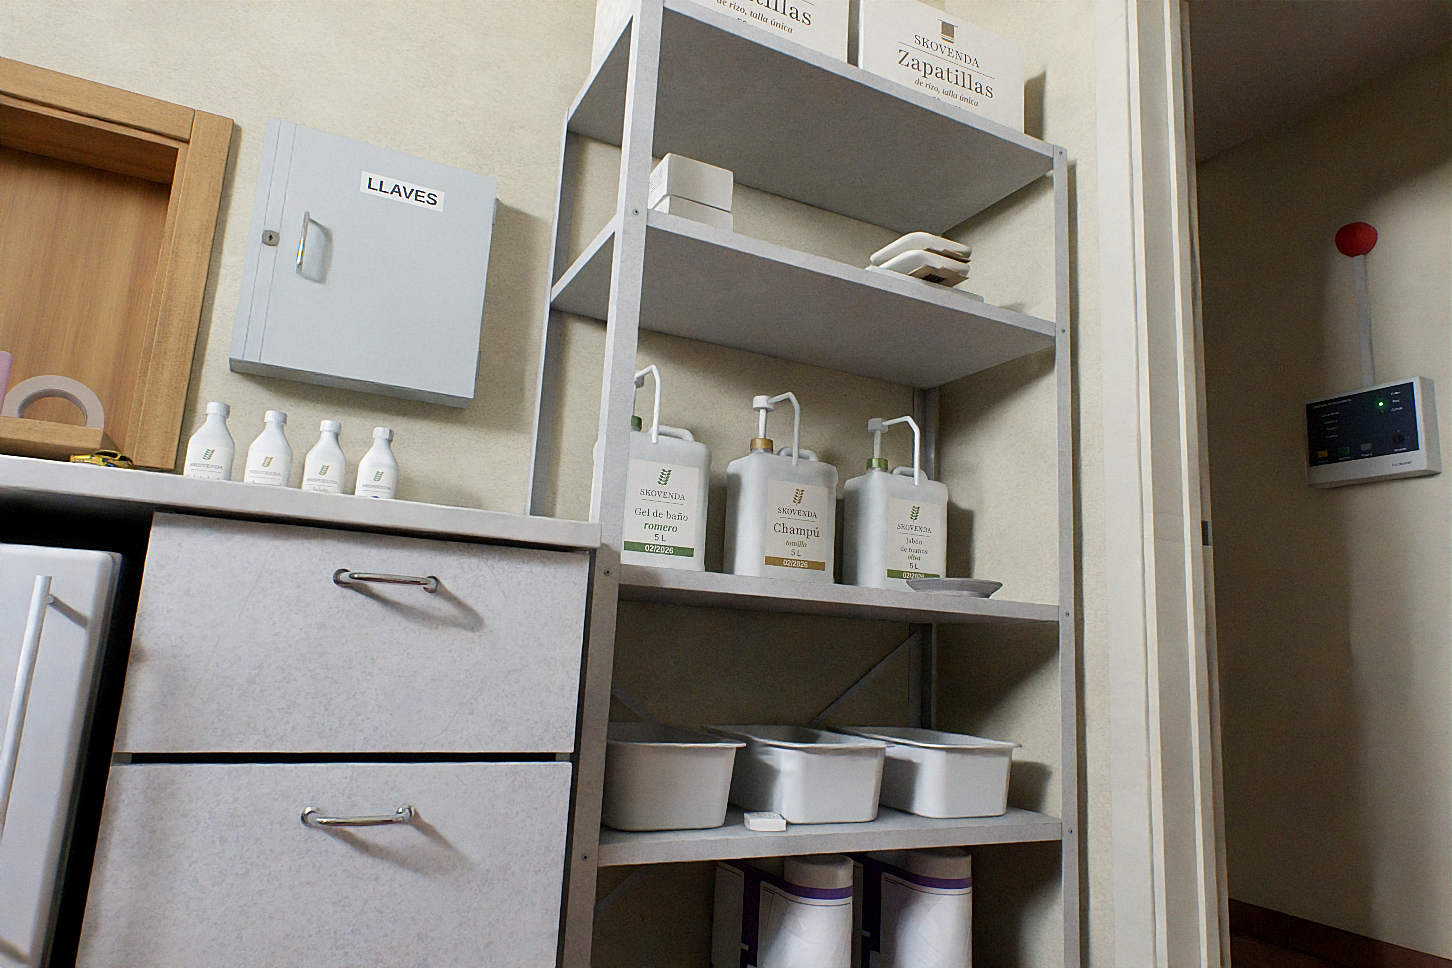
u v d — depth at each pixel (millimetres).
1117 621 1558
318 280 1437
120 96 1402
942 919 1477
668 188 1442
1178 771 1477
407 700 1038
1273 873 2707
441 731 1050
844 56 1631
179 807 926
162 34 1454
